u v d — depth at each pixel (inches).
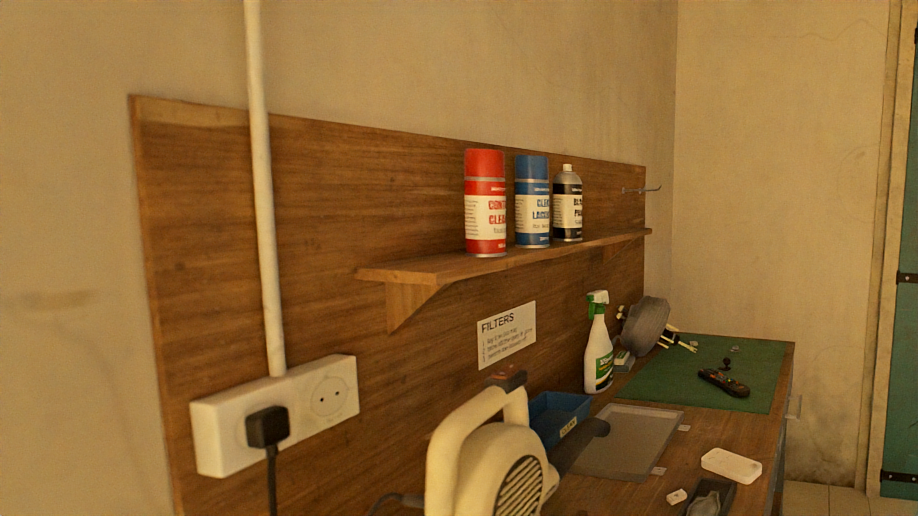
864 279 88.80
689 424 47.29
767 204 89.85
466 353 38.57
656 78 79.56
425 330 34.29
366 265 29.18
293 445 25.53
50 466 17.14
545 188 40.10
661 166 84.73
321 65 26.59
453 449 21.62
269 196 23.03
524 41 44.67
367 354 29.78
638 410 48.44
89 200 17.92
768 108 87.88
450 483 21.54
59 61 16.86
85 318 17.98
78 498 17.91
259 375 23.73
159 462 20.44
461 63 37.11
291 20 24.85
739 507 35.18
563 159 51.40
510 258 34.52
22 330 16.35
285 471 25.16
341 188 27.51
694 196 91.68
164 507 20.64
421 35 33.21
